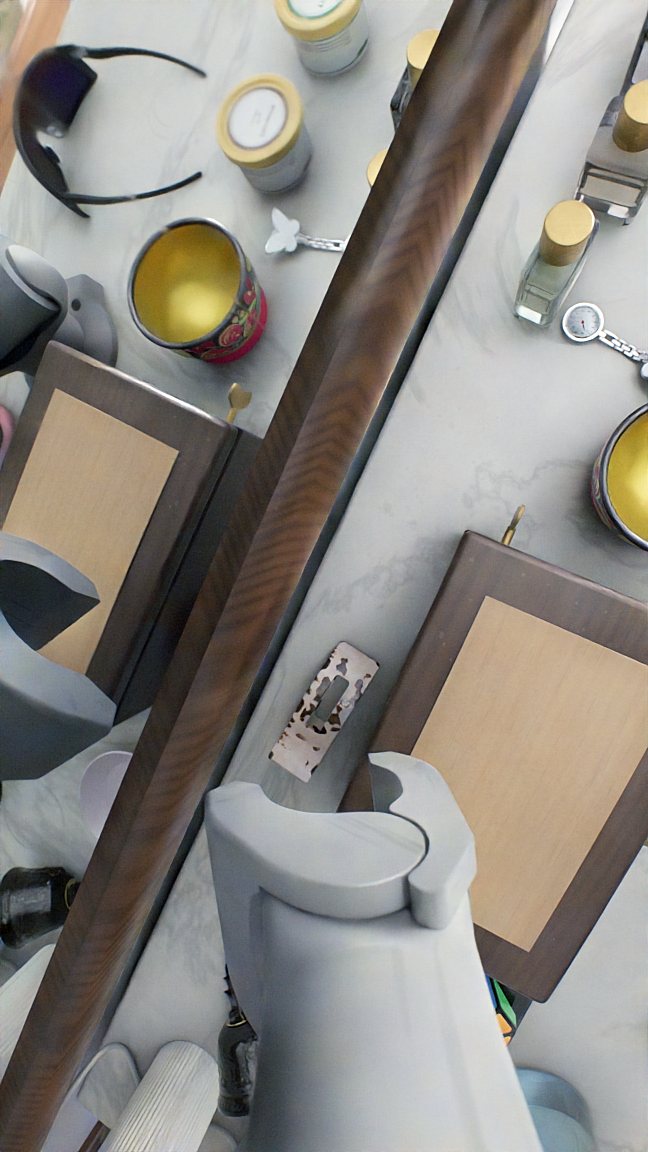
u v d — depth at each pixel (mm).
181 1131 436
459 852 159
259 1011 185
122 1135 422
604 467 324
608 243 380
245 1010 196
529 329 399
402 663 437
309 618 457
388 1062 104
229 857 187
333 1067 105
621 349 378
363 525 441
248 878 177
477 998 130
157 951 517
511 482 407
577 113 381
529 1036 419
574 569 397
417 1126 91
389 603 438
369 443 499
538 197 392
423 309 459
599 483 326
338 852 167
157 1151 414
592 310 380
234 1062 435
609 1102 402
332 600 451
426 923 144
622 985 397
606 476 324
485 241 404
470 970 138
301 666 461
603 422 387
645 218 372
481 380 410
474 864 164
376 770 239
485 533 414
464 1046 111
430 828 174
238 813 203
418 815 183
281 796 472
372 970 128
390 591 437
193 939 504
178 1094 460
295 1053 114
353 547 444
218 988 499
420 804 191
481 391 411
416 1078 100
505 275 401
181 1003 512
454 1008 121
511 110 428
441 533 424
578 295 388
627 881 394
